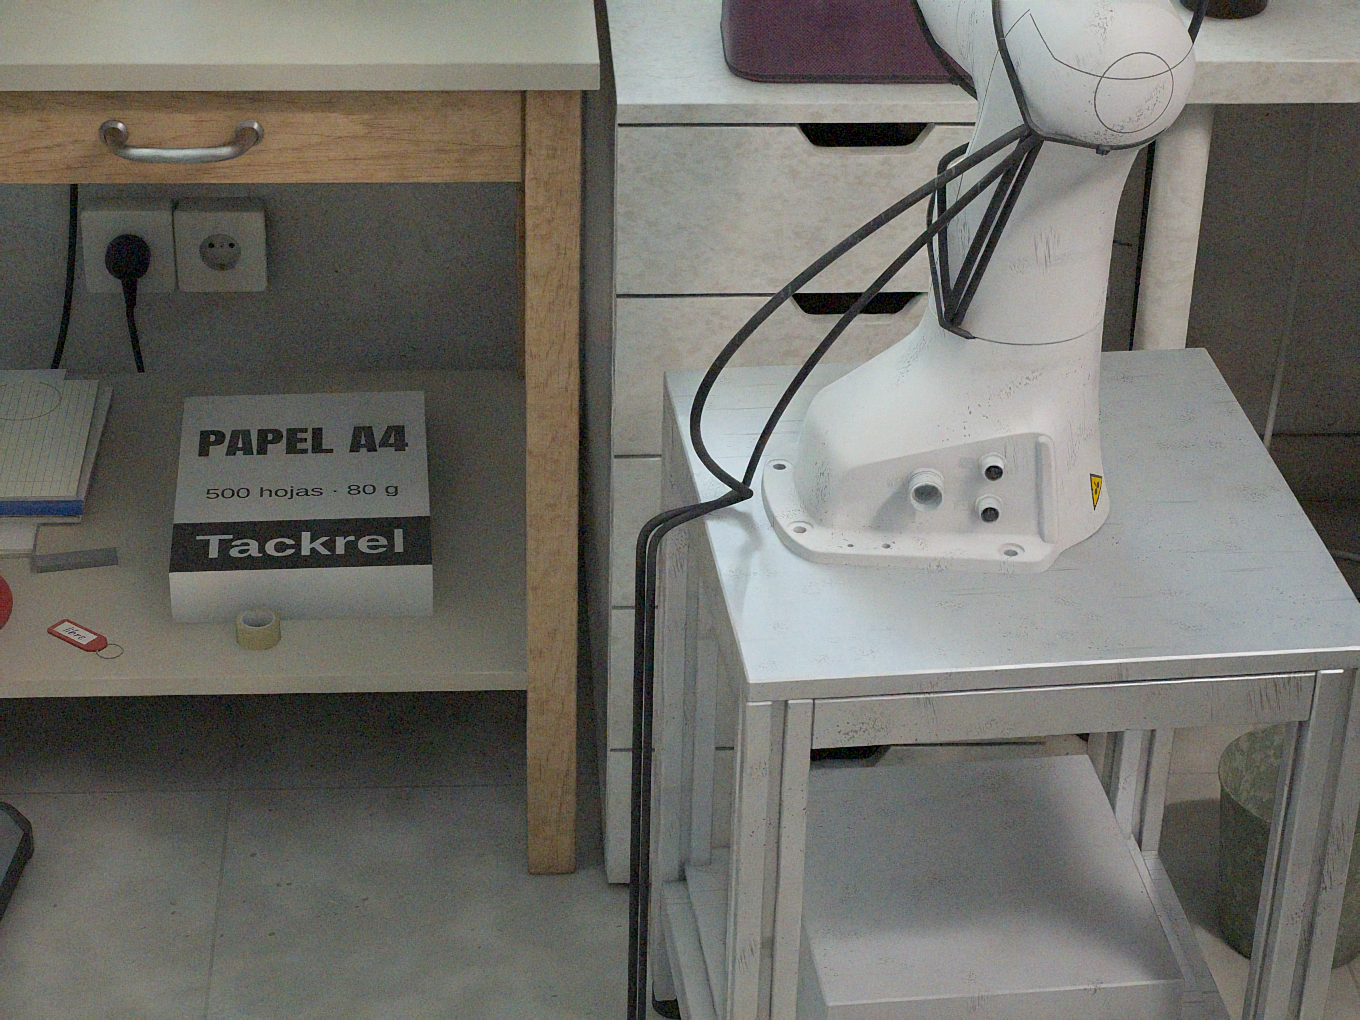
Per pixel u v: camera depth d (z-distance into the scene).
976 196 1.724
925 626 1.828
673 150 2.157
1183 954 2.203
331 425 2.681
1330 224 2.918
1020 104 1.708
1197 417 2.061
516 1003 2.369
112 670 2.430
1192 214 2.252
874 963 2.028
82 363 2.914
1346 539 3.005
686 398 2.068
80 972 2.390
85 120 2.151
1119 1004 2.024
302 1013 2.353
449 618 2.507
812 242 2.200
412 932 2.441
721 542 1.906
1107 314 2.954
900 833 2.153
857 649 1.804
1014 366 1.850
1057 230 1.800
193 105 2.150
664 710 2.203
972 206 1.808
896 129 2.402
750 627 1.822
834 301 2.468
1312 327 2.975
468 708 2.716
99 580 2.545
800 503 1.928
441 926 2.449
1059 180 1.762
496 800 2.598
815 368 2.110
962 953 2.039
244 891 2.482
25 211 2.830
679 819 2.255
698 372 2.101
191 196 2.832
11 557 2.572
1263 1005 1.963
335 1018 2.349
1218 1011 2.166
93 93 2.141
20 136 2.155
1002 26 1.722
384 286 2.891
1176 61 1.693
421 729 2.687
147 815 2.569
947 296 1.840
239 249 2.839
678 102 2.139
